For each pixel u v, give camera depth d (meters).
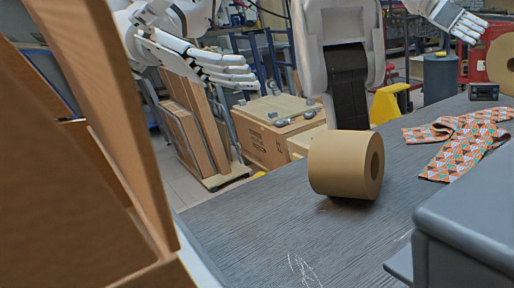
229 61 0.410
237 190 0.449
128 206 0.245
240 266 0.322
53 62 2.973
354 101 0.876
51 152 0.062
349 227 0.382
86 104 0.159
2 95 0.056
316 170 0.383
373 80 0.891
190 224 0.379
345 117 0.882
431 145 0.578
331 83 0.818
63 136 0.063
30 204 0.063
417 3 0.837
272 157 1.956
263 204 0.420
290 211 0.407
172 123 2.090
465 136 0.591
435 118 0.696
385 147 0.570
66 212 0.068
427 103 3.373
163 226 0.092
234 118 2.137
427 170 0.490
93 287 0.077
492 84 0.790
